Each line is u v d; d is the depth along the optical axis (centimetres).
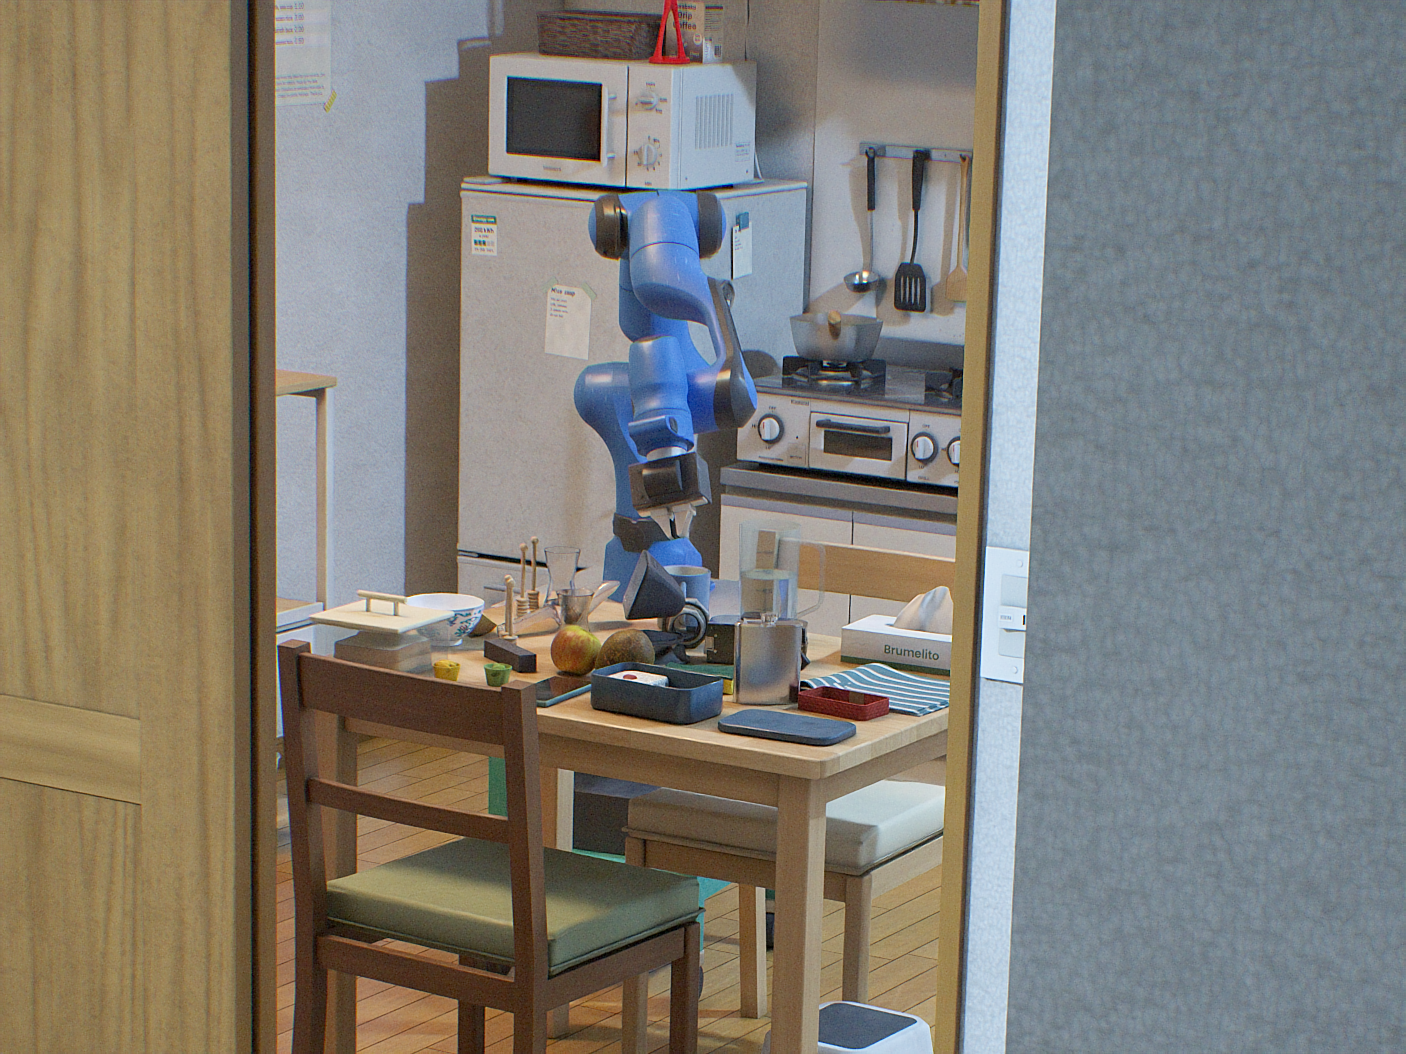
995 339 335.9
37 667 403.9
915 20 775.9
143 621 394.6
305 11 739.2
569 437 765.2
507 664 533.4
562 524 770.3
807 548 597.4
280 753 767.8
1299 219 123.0
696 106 751.3
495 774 626.2
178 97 378.4
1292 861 127.8
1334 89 121.5
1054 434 129.1
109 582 396.4
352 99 757.0
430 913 512.7
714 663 550.6
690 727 511.2
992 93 330.1
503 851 540.9
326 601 702.4
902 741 514.8
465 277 770.1
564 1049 598.9
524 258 761.9
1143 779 130.0
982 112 331.0
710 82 754.7
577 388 619.9
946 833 347.6
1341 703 125.7
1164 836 130.0
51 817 407.2
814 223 797.5
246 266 381.5
